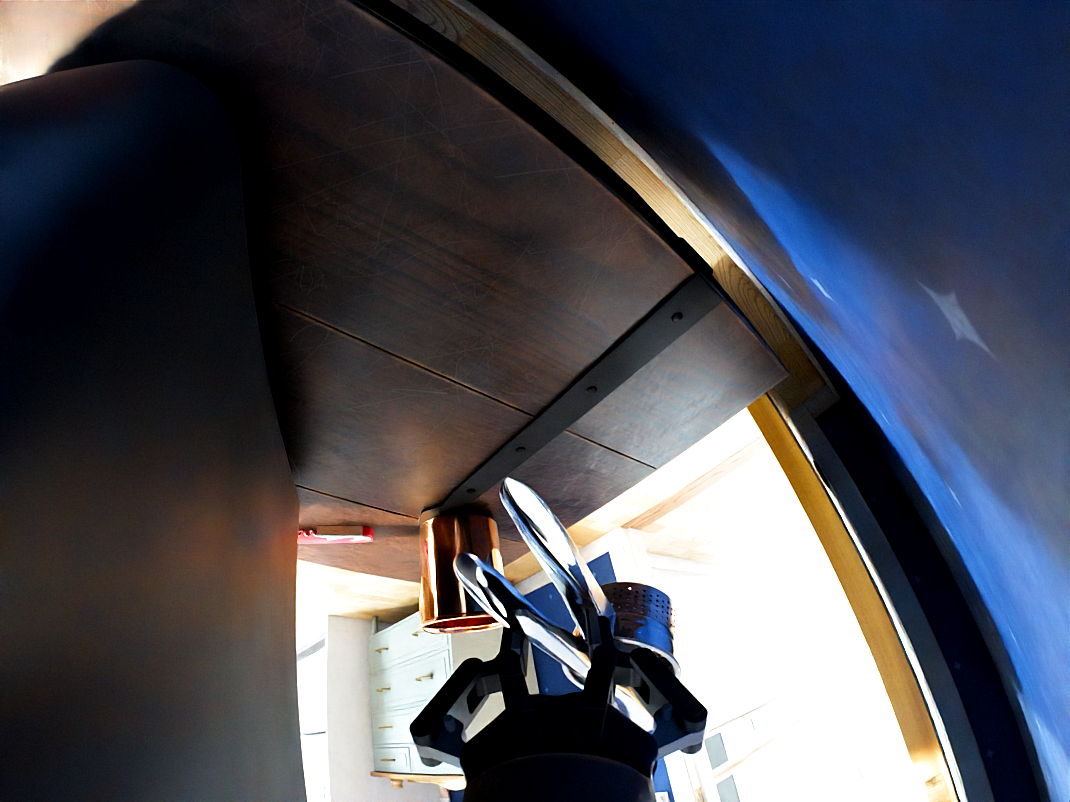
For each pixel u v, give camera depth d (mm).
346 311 236
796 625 2737
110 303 72
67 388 57
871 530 997
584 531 1693
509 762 124
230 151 133
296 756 189
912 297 104
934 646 738
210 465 138
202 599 117
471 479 375
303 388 272
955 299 76
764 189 180
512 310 257
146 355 90
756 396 362
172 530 102
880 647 388
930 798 248
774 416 629
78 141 60
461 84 161
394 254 217
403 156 181
